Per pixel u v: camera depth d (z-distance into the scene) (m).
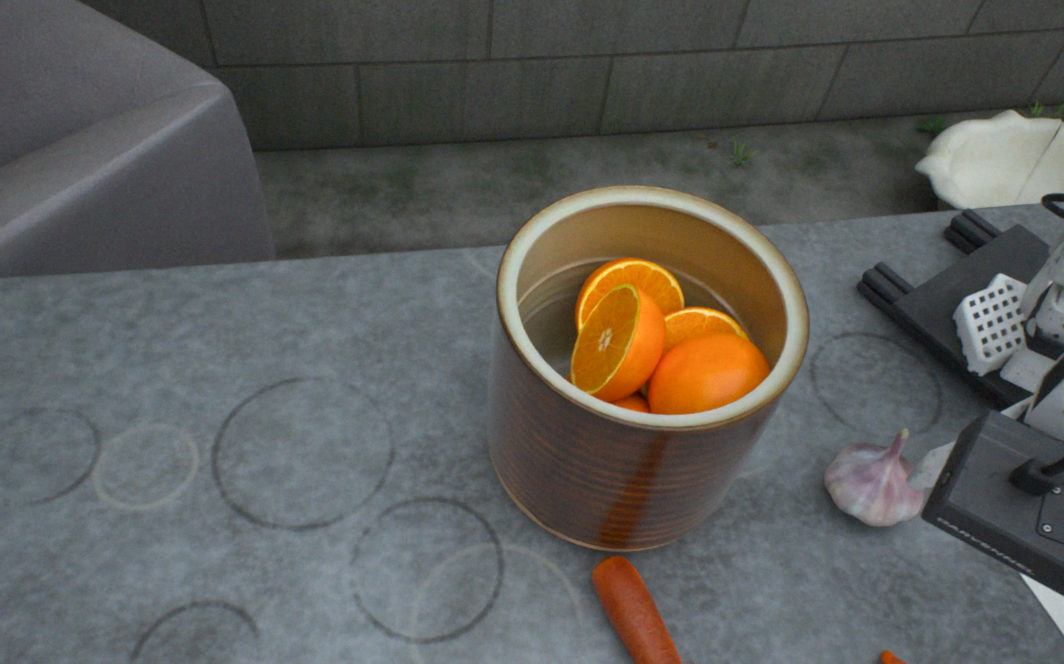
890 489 0.602
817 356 0.710
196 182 1.047
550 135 2.094
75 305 0.676
